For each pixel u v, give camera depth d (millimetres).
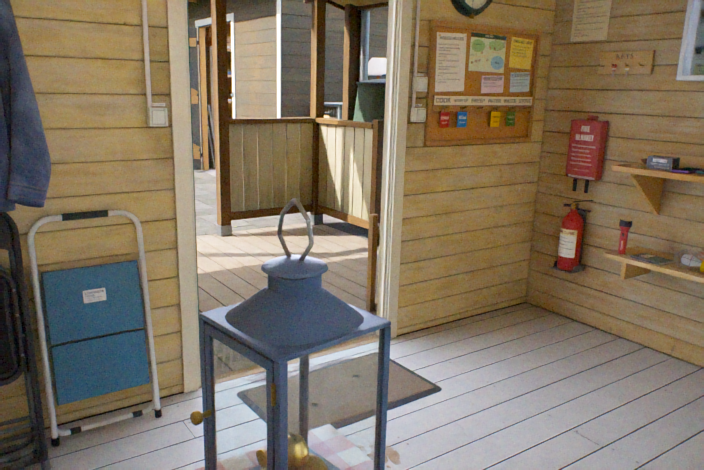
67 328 2079
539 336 3120
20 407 2128
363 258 4471
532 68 3200
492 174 3221
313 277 633
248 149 5027
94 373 2137
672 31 2737
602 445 2167
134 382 2216
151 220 2248
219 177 4908
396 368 2701
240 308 648
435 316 3210
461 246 3206
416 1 2703
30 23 1896
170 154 2232
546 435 2221
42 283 2034
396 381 2582
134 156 2161
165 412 2318
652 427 2291
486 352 2915
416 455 2083
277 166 5213
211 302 3499
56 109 1989
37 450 1992
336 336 612
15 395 2111
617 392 2553
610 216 3096
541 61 3245
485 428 2259
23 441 2112
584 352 2939
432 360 2815
